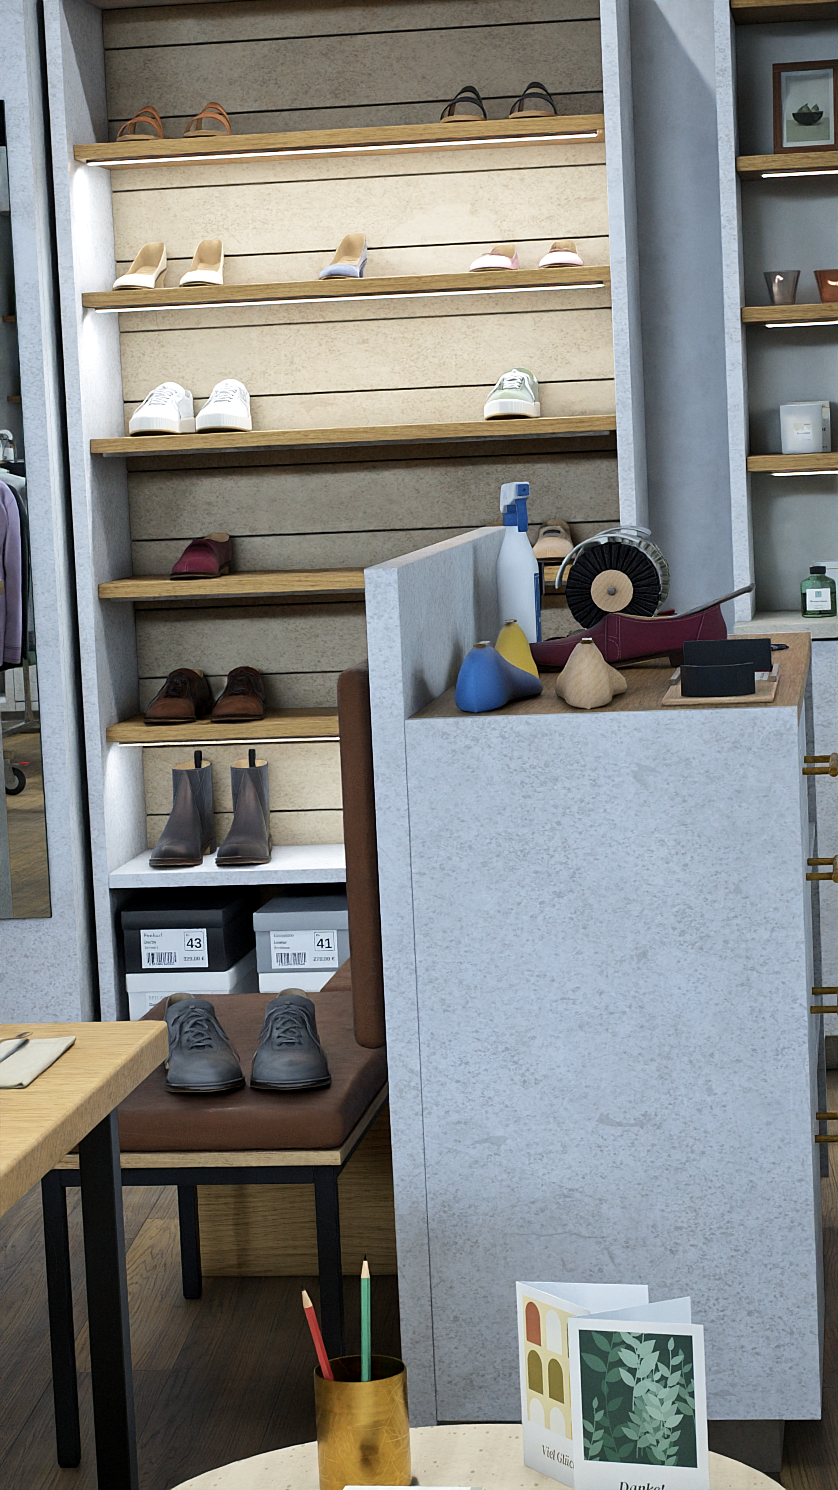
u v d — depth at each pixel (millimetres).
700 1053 3812
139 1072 2718
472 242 6414
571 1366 2431
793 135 6129
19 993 6243
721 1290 3839
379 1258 4840
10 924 6231
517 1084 3845
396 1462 2485
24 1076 2577
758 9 6056
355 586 6199
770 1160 3814
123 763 6435
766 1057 3802
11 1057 2678
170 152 6156
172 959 6282
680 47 6328
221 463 6516
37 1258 5036
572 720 3789
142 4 6409
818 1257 3981
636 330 6240
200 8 6423
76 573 6217
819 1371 3835
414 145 6115
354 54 6393
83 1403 4274
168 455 6528
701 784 3777
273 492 6508
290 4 6399
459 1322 3885
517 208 6383
